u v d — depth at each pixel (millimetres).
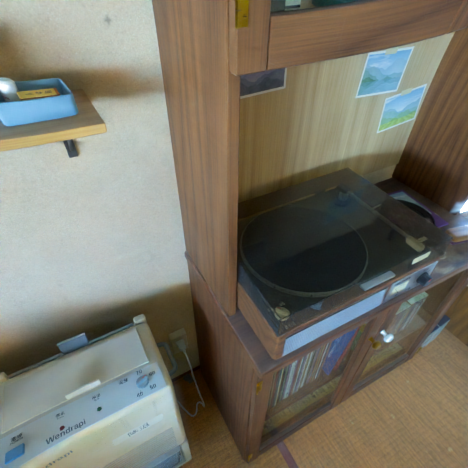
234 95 423
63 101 484
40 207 674
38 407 715
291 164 891
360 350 962
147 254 888
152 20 573
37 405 718
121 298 942
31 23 511
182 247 935
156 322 1088
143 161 720
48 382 751
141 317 881
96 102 607
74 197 695
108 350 805
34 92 483
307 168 932
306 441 1216
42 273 770
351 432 1241
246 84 686
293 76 729
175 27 486
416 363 1437
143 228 829
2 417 712
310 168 938
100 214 748
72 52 548
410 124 1037
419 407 1311
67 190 679
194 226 748
